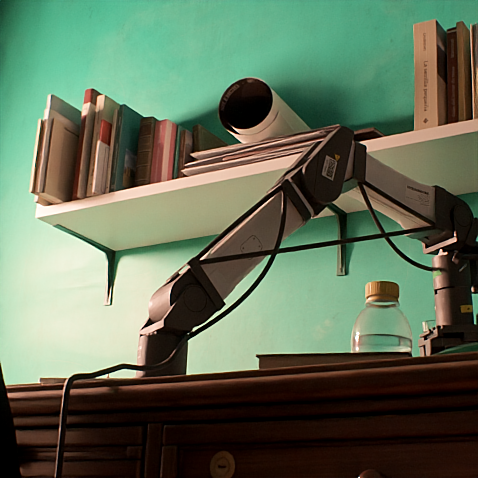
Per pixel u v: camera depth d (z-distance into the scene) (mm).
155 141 1968
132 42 2356
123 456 1049
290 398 945
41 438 1115
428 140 1572
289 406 952
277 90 2070
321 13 2064
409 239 1803
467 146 1582
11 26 2641
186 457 1008
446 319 1483
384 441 891
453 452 855
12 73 2578
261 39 2134
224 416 990
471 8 1866
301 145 1705
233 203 1881
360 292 1828
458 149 1595
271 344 1902
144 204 1915
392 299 1430
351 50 1994
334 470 913
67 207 1980
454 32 1654
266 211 1356
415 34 1655
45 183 1953
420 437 874
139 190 1884
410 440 877
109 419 1069
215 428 990
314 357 1037
